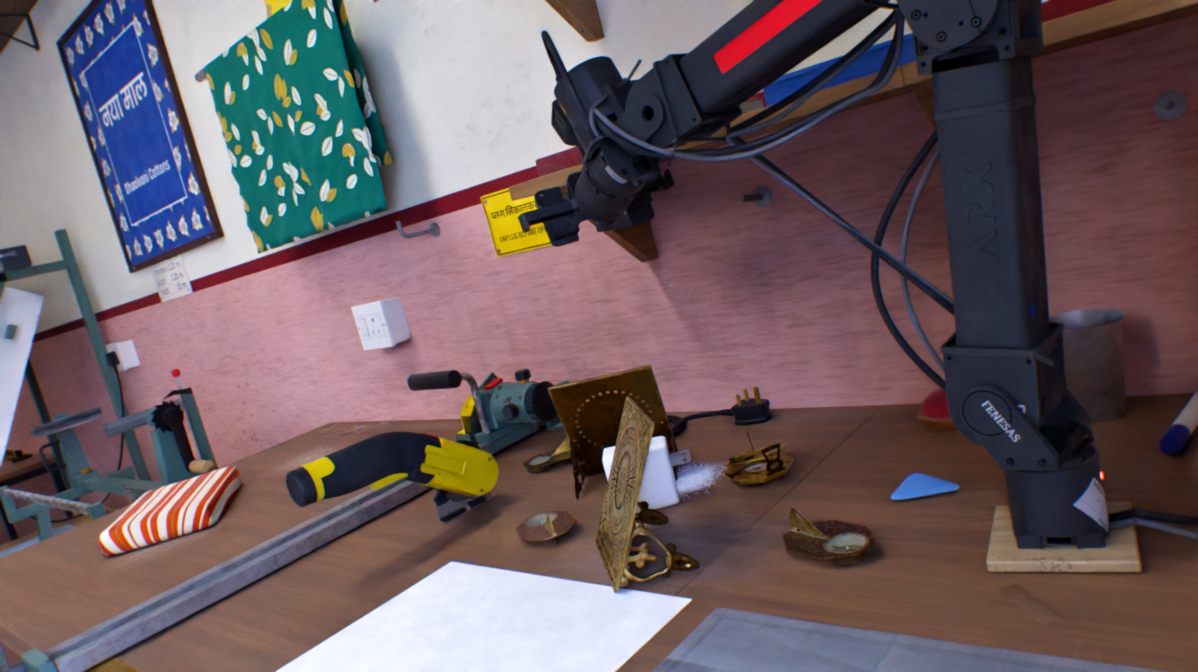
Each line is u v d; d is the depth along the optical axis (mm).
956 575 566
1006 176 506
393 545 924
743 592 621
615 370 1233
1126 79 731
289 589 869
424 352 1526
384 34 1354
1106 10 590
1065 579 526
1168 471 628
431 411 1564
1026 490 550
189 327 2166
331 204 1427
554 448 1147
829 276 972
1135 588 497
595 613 648
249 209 1613
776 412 1047
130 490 1976
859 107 894
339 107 1338
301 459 1505
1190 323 751
